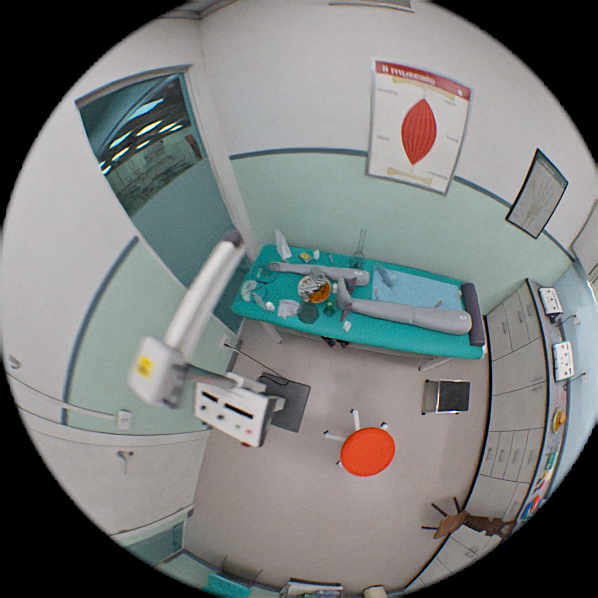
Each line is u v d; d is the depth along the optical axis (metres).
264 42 0.259
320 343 1.709
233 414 0.558
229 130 0.787
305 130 0.758
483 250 0.978
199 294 0.384
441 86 0.293
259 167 1.021
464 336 0.925
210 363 1.270
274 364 1.623
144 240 0.634
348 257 1.337
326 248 1.545
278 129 0.772
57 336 0.176
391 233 1.217
